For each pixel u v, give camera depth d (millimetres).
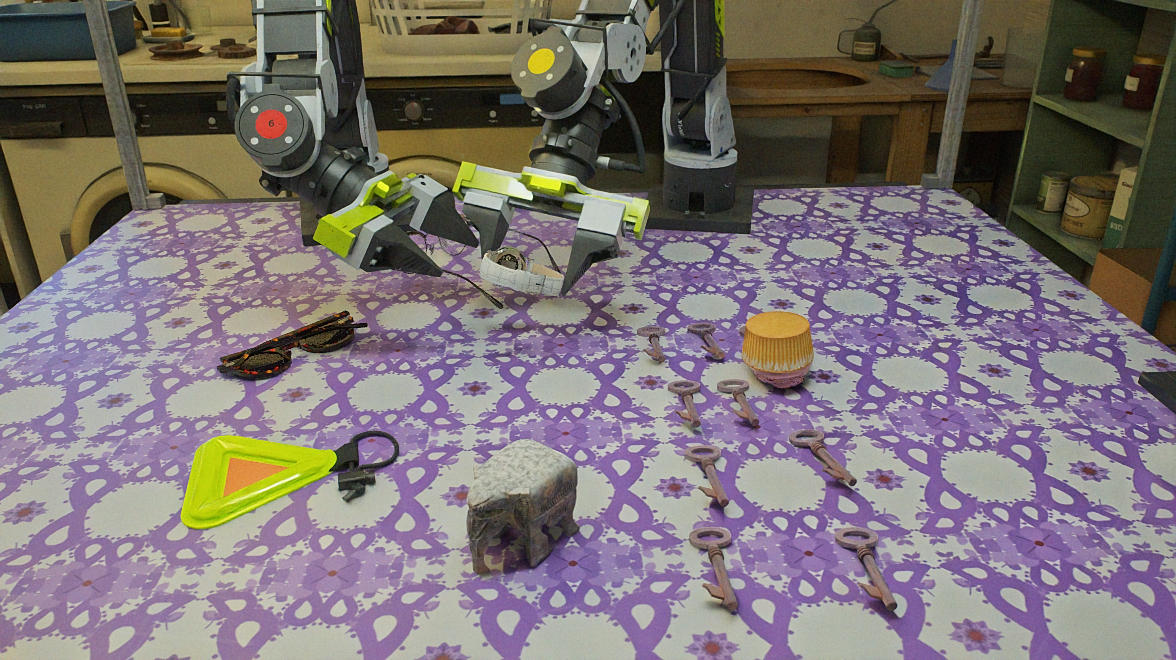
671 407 763
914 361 831
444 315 931
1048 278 1000
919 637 528
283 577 580
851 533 610
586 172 857
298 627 541
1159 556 588
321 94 812
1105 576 572
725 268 1036
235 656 521
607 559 592
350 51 1033
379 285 1002
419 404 772
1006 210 3059
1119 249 1936
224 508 635
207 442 708
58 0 2722
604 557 594
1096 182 2252
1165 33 2253
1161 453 694
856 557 591
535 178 834
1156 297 1704
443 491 661
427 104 2255
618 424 740
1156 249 1940
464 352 857
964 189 2950
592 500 649
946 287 981
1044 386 787
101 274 1040
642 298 963
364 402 776
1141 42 2344
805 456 696
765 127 3010
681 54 1075
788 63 2816
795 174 3087
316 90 809
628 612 549
